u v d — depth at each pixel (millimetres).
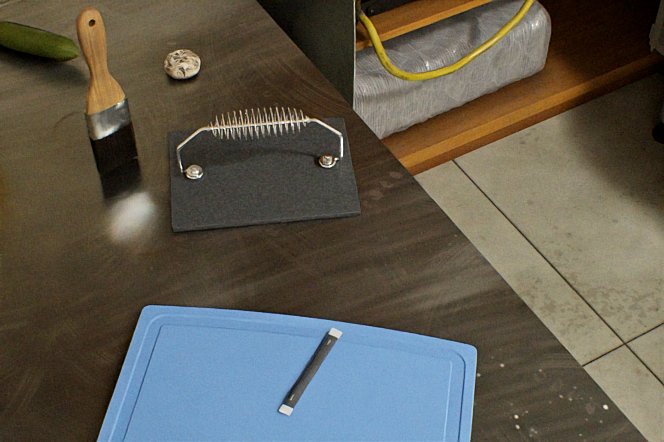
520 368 1099
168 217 1238
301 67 1418
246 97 1378
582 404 1070
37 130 1336
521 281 2391
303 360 1094
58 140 1324
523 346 1117
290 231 1224
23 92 1384
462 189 2581
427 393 1067
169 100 1374
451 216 2522
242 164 1286
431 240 1215
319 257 1198
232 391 1069
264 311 1147
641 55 2747
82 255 1200
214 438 1033
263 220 1226
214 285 1171
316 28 2217
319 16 2181
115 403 1059
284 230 1225
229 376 1080
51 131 1335
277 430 1039
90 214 1241
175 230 1220
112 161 1277
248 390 1069
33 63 1423
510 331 1130
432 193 2572
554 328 2304
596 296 2363
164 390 1069
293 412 1052
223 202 1245
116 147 1268
